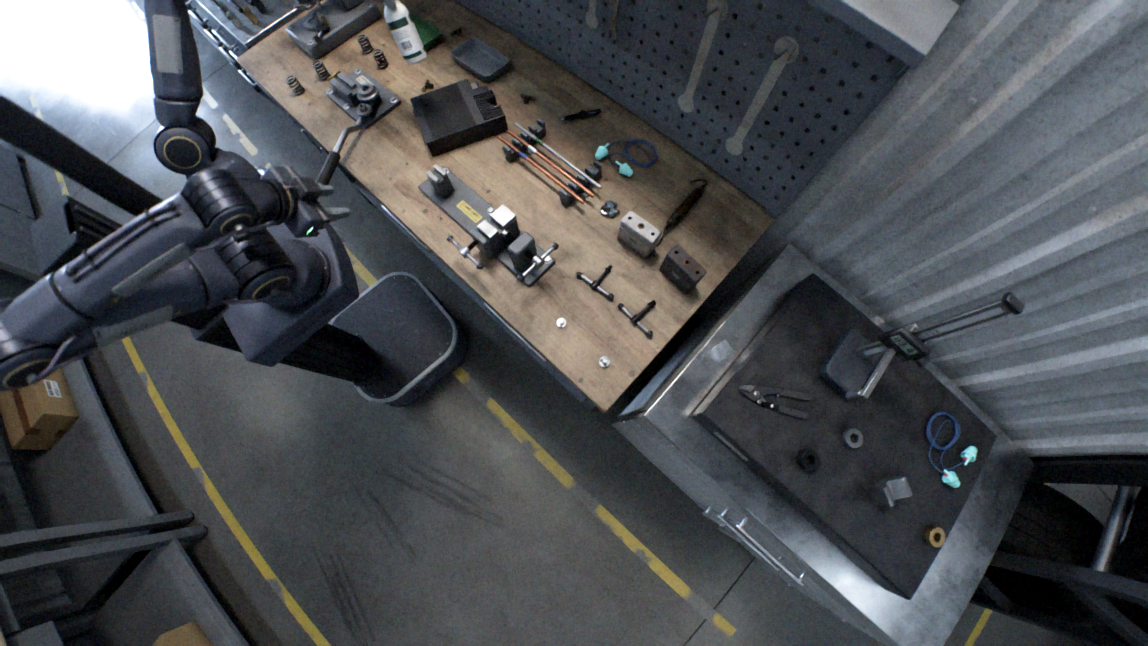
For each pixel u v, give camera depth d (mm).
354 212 1960
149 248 388
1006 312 457
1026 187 506
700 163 971
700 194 920
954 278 721
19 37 2640
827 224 880
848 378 750
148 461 1586
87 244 490
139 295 442
